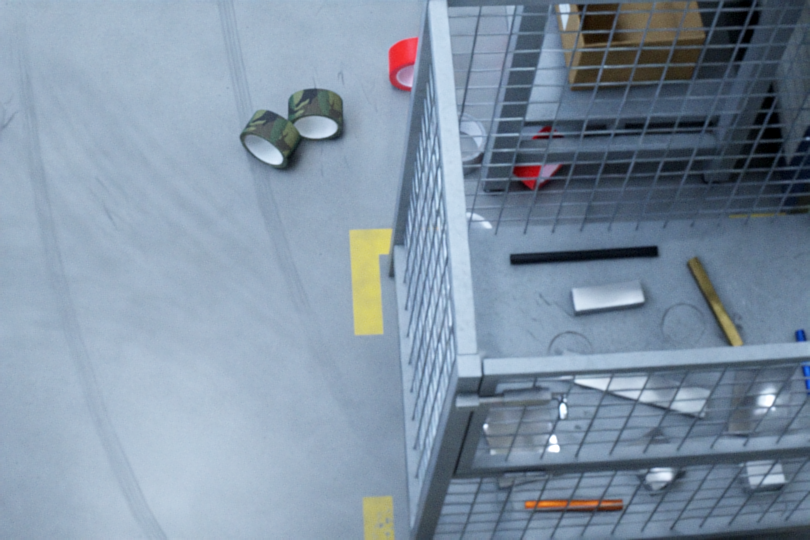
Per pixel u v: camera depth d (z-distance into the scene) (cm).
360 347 326.2
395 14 363.3
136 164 346.9
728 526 292.5
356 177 344.4
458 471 259.1
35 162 347.6
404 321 314.7
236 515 309.9
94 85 356.3
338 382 322.7
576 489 272.1
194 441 317.4
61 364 325.6
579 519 294.5
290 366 324.6
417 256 321.2
